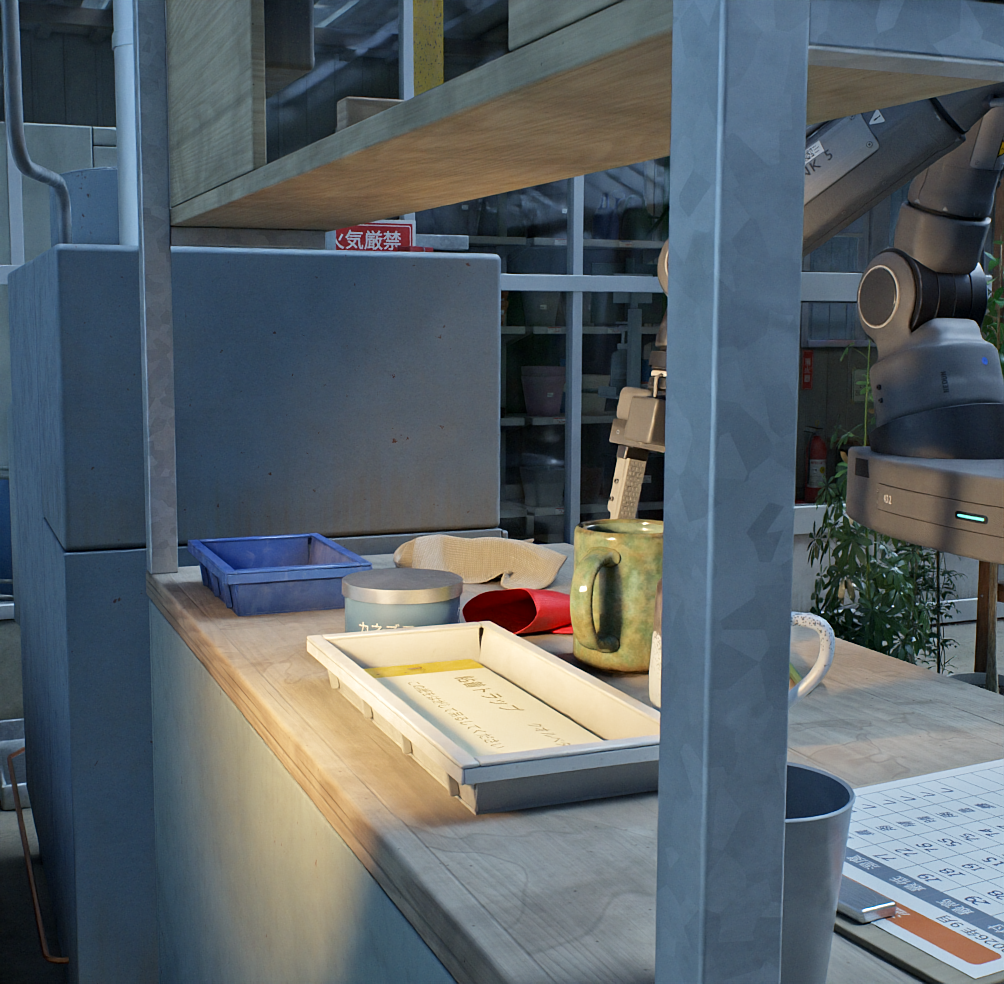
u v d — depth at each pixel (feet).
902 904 2.102
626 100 2.060
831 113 2.180
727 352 1.323
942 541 4.350
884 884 2.177
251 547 4.781
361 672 3.083
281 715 3.150
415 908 2.243
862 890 2.100
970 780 2.674
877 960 1.948
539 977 1.894
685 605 1.390
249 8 3.528
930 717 3.153
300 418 6.244
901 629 10.211
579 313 14.380
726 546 1.347
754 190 1.315
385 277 6.319
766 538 1.363
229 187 3.845
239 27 3.643
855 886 2.115
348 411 6.325
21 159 5.220
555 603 3.929
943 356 4.780
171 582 4.749
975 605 17.101
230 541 4.754
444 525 6.564
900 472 4.564
